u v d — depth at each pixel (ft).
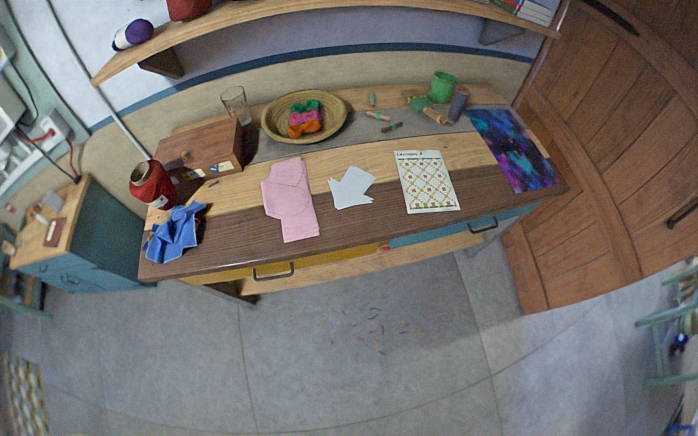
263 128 2.229
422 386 3.265
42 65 0.860
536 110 2.898
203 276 1.980
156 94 2.061
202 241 1.795
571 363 3.071
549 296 3.022
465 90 2.117
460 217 1.898
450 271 4.226
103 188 2.849
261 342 3.630
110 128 2.105
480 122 2.488
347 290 4.096
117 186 2.983
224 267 1.711
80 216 2.253
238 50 2.014
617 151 1.641
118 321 3.513
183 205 1.964
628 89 1.243
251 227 1.859
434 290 4.066
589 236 2.240
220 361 3.410
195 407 2.922
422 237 2.281
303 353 3.568
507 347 3.462
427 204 1.952
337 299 4.020
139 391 2.858
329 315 3.886
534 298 3.354
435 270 4.245
